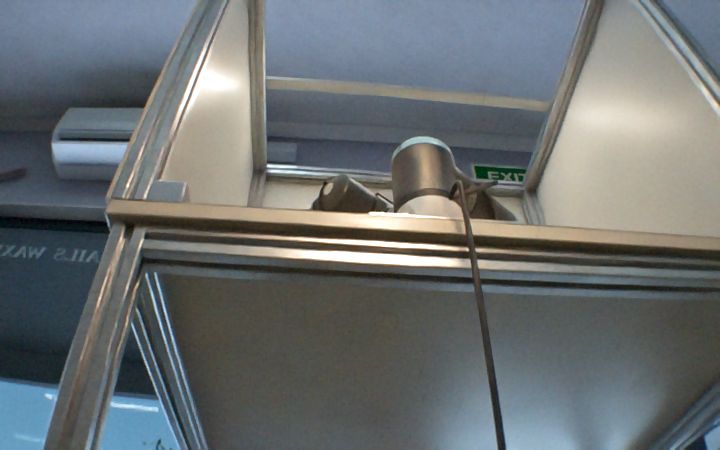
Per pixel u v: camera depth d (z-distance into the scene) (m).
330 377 0.840
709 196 1.023
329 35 2.628
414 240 0.628
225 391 0.877
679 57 1.066
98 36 2.591
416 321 0.739
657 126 1.224
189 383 0.862
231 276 0.616
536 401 0.903
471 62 2.724
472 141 3.024
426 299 0.706
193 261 0.612
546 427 0.977
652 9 1.165
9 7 2.438
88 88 2.801
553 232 0.640
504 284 0.628
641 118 1.297
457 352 0.793
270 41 2.647
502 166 2.855
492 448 1.036
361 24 2.588
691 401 0.936
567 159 1.737
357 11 2.541
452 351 0.791
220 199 1.341
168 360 0.742
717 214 0.995
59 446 0.436
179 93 0.760
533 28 2.584
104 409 0.488
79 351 0.497
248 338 0.769
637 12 1.306
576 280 0.622
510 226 0.641
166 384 0.807
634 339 0.780
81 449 0.435
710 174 1.021
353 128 2.991
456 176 0.805
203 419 0.951
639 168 1.302
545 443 1.029
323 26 2.594
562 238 0.635
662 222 1.192
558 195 1.797
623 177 1.380
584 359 0.814
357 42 2.654
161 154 0.674
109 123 2.625
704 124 1.042
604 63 1.494
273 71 2.764
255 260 0.598
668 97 1.177
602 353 0.803
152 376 0.775
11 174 2.616
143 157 0.680
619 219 1.392
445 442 1.011
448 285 0.626
